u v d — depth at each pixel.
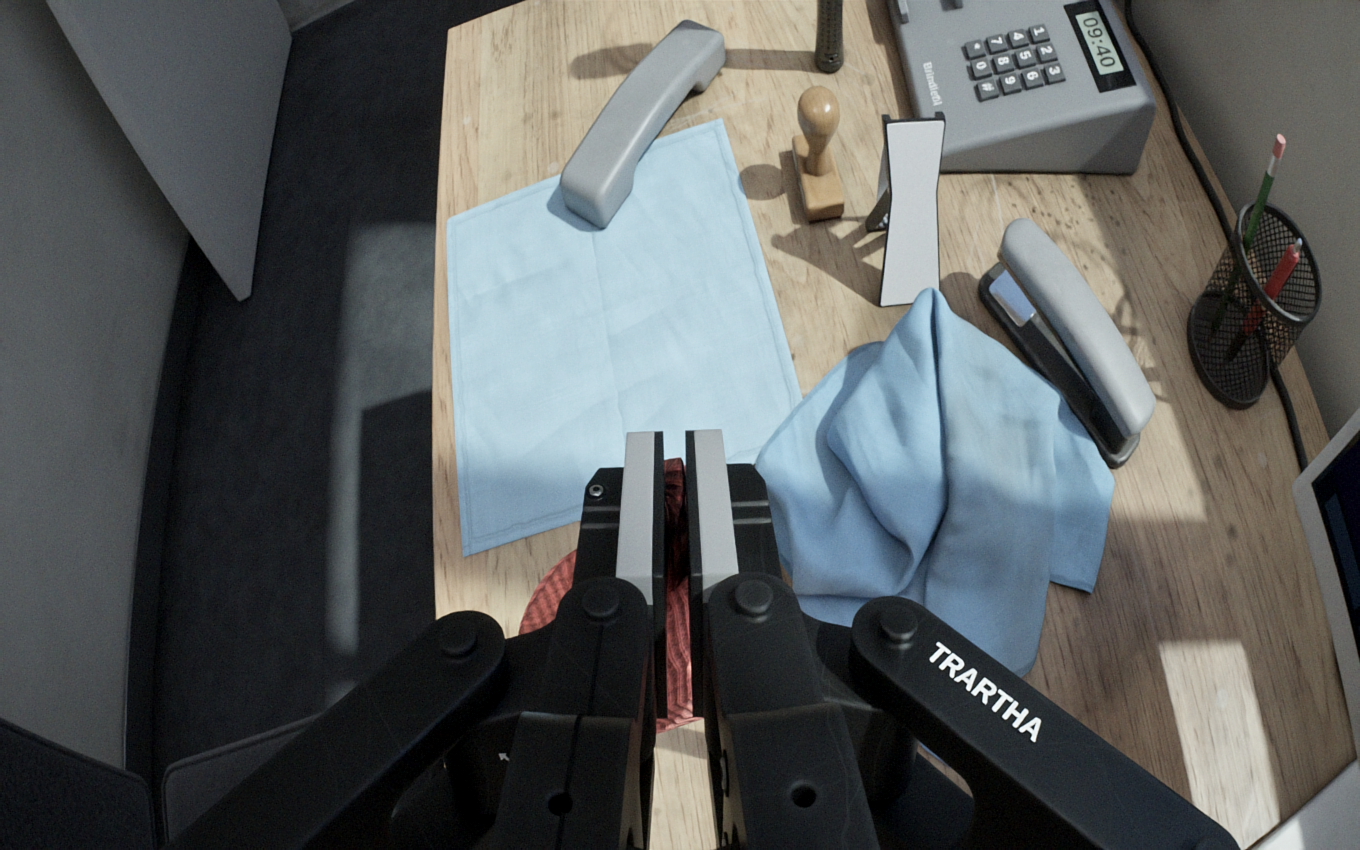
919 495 0.414
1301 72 0.387
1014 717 0.076
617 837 0.062
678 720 0.154
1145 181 0.521
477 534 0.479
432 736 0.079
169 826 0.680
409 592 1.266
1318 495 0.273
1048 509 0.419
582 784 0.067
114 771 0.629
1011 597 0.401
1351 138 0.345
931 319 0.440
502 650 0.088
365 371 1.472
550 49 0.663
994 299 0.487
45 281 1.062
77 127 1.172
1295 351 0.440
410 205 1.641
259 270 1.653
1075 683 0.388
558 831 0.062
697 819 0.393
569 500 0.480
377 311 1.530
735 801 0.070
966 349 0.443
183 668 1.255
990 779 0.073
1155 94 0.558
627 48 0.647
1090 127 0.491
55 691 0.941
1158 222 0.504
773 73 0.610
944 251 0.517
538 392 0.515
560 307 0.540
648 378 0.507
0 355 0.913
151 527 1.346
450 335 0.545
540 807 0.064
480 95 0.652
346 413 1.437
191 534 1.379
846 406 0.454
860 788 0.065
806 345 0.502
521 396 0.516
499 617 0.456
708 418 0.490
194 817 0.679
